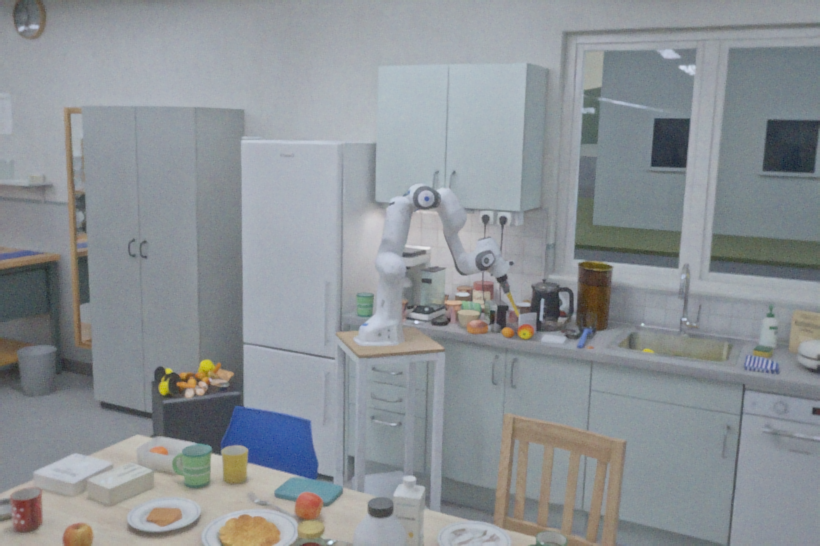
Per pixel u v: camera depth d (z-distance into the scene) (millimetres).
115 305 4994
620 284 3990
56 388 5589
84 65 5456
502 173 3842
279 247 4126
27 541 2118
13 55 5763
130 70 5272
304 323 4121
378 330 3414
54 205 5787
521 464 2638
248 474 2558
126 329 4979
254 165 4126
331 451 4157
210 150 4646
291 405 4235
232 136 4809
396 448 4042
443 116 3940
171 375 4393
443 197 3391
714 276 3868
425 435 3956
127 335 4982
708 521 3377
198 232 4624
